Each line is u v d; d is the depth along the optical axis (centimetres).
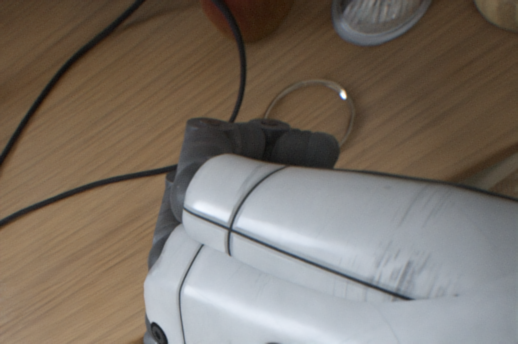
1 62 32.1
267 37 28.8
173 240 10.9
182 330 11.1
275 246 8.5
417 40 27.1
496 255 6.7
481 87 26.2
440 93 26.6
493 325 6.5
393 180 7.8
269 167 9.0
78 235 29.8
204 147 11.0
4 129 31.6
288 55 28.4
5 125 31.6
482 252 6.8
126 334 28.4
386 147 26.8
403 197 7.5
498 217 6.9
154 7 30.4
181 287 10.3
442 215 7.1
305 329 8.4
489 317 6.6
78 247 29.7
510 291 6.5
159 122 29.5
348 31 27.6
